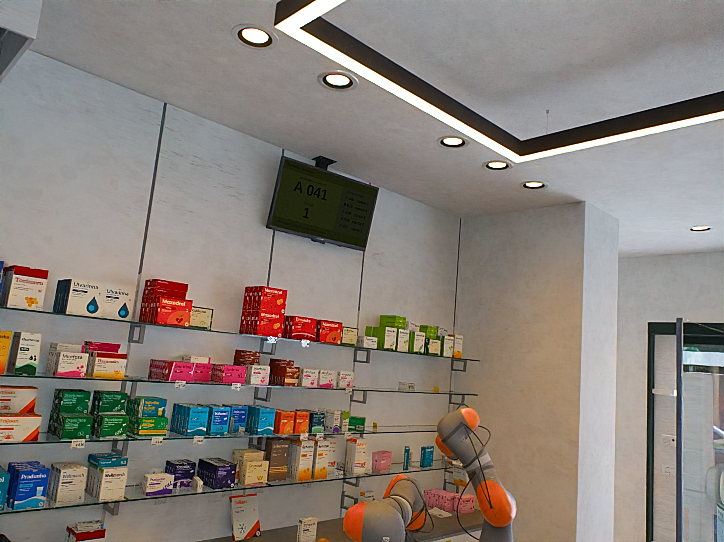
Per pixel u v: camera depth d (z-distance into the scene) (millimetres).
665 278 4959
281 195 3066
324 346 3350
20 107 2313
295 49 2174
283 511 3090
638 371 4989
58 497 2163
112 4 1986
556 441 3554
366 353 3583
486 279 4137
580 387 3503
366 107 2614
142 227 2635
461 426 2793
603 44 1968
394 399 3737
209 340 2840
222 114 2833
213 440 2826
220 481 2606
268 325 2832
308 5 1566
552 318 3714
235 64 2327
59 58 2407
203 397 2801
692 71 2086
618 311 5202
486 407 3955
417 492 2575
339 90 2465
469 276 4250
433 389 4016
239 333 2692
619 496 4926
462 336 3926
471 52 2089
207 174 2880
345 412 3152
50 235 2365
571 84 2252
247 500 2905
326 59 2226
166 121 2743
